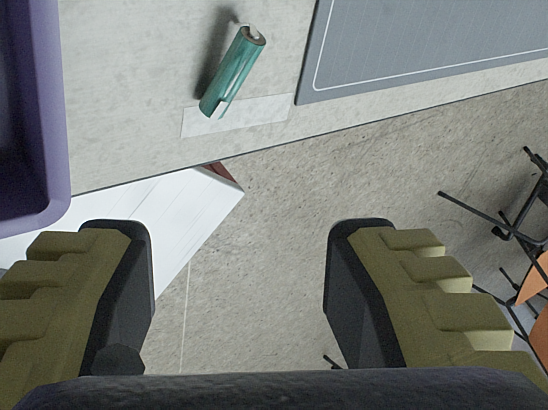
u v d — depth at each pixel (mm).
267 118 343
